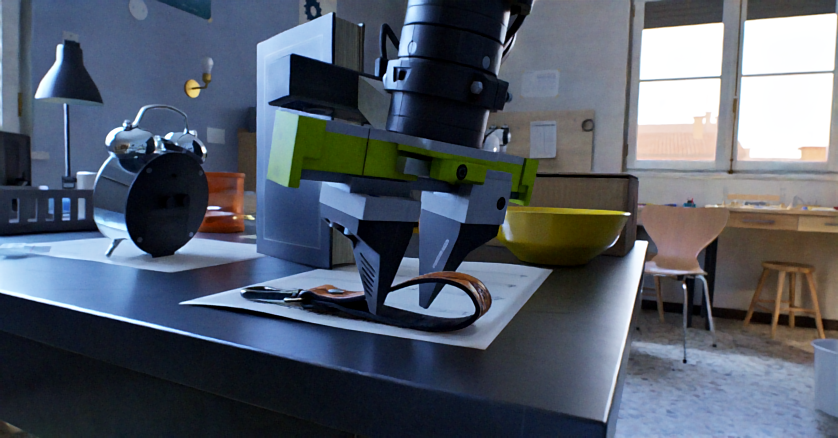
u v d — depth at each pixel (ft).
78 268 1.490
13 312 1.142
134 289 1.230
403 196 0.896
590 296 1.322
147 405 0.978
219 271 1.525
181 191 1.787
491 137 11.389
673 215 10.046
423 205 1.058
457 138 0.870
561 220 1.716
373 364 0.766
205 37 8.527
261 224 1.917
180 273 1.469
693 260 9.512
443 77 0.829
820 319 9.989
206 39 8.549
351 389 0.742
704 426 6.138
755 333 10.473
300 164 0.742
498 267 1.727
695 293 11.995
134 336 0.953
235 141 9.293
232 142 9.229
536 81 13.369
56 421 1.123
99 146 7.000
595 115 12.776
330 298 1.028
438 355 0.817
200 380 0.880
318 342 0.865
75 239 2.203
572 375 0.743
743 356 8.918
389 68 0.894
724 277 11.713
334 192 0.864
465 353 0.831
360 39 1.643
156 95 7.760
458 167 0.864
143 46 7.506
